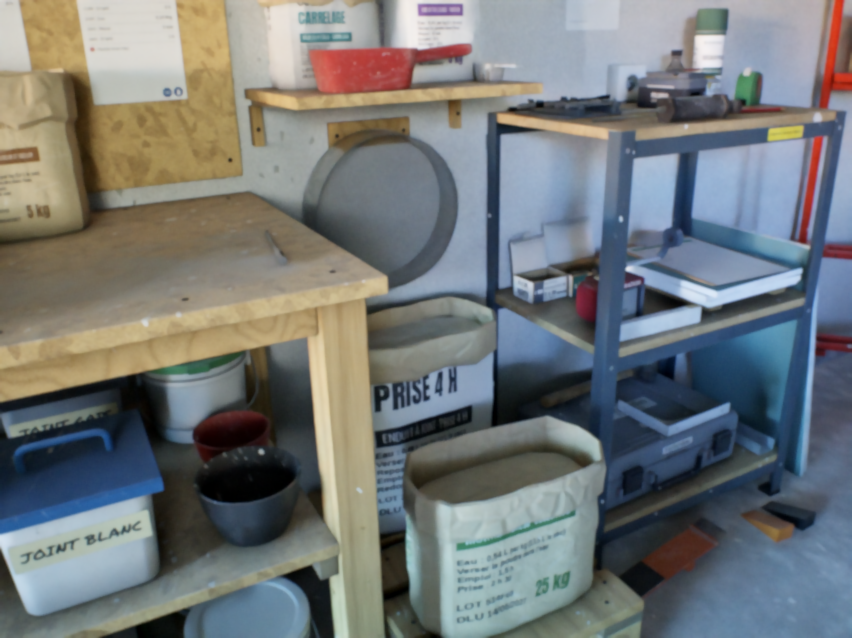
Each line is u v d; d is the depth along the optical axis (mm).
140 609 839
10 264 915
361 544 963
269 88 1245
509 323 1720
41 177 1010
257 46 1256
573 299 1578
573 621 1197
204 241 996
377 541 974
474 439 1245
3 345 665
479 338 1361
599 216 1750
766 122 1329
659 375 1825
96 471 837
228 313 755
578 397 1732
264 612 1093
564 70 1573
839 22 1840
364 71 1077
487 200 1563
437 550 1101
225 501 995
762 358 1788
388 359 1274
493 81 1251
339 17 1151
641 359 1365
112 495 802
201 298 774
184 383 1133
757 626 1357
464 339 1342
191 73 1207
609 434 1383
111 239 1019
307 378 1508
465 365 1368
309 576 1521
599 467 1152
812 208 2025
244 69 1258
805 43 1909
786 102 1943
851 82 1879
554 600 1200
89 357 731
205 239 1006
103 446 889
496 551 1103
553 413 1656
